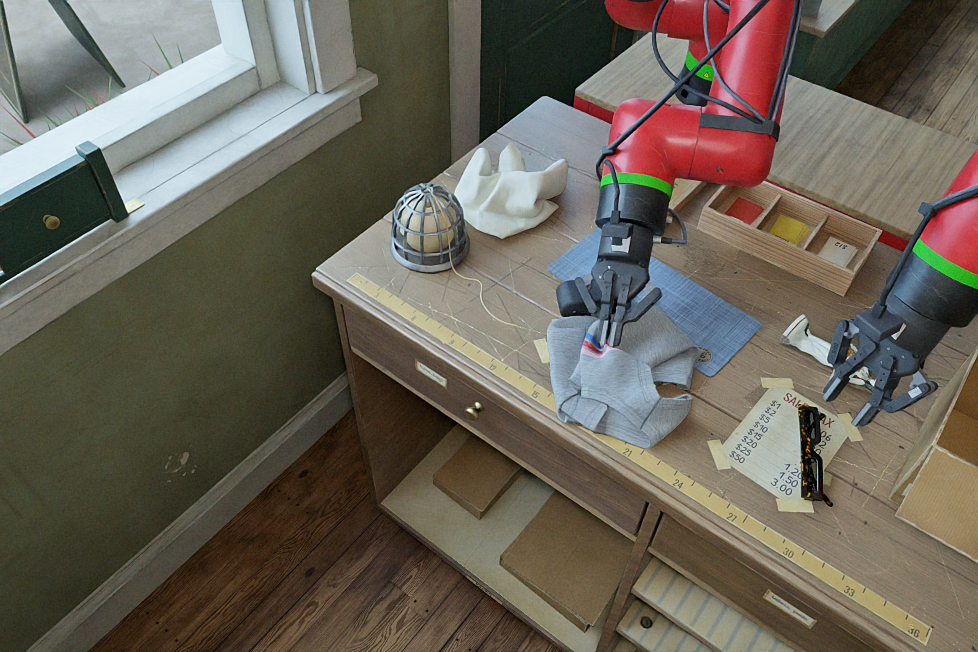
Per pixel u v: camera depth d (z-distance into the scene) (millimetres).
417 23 1649
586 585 1713
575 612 1674
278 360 1831
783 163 1469
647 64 1689
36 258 1180
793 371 1146
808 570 946
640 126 1100
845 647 1007
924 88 3316
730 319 1208
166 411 1604
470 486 1868
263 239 1589
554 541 1779
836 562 955
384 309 1215
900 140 1522
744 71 1074
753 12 941
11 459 1345
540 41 2122
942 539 867
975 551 856
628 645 1677
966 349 1179
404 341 1203
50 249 1192
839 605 924
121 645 1768
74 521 1543
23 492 1402
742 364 1154
